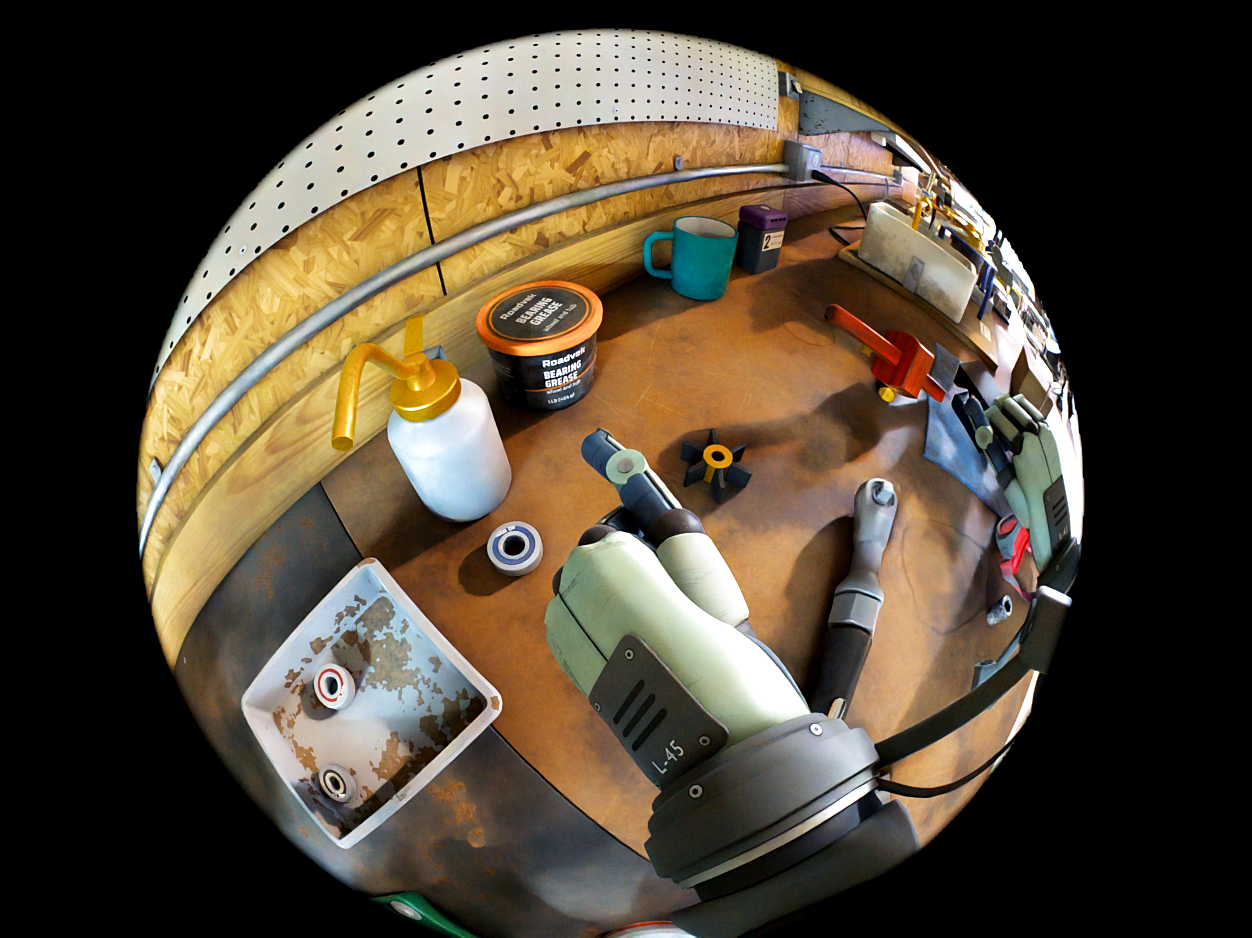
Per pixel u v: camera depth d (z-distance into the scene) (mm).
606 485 351
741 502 343
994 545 313
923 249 477
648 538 136
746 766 74
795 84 340
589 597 123
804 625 286
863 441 381
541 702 260
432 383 250
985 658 249
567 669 130
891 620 283
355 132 147
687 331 464
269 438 279
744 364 435
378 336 329
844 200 867
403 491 348
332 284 264
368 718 241
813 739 76
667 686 99
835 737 74
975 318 566
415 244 300
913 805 187
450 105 186
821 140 604
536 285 375
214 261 123
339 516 334
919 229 528
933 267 485
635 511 142
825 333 479
